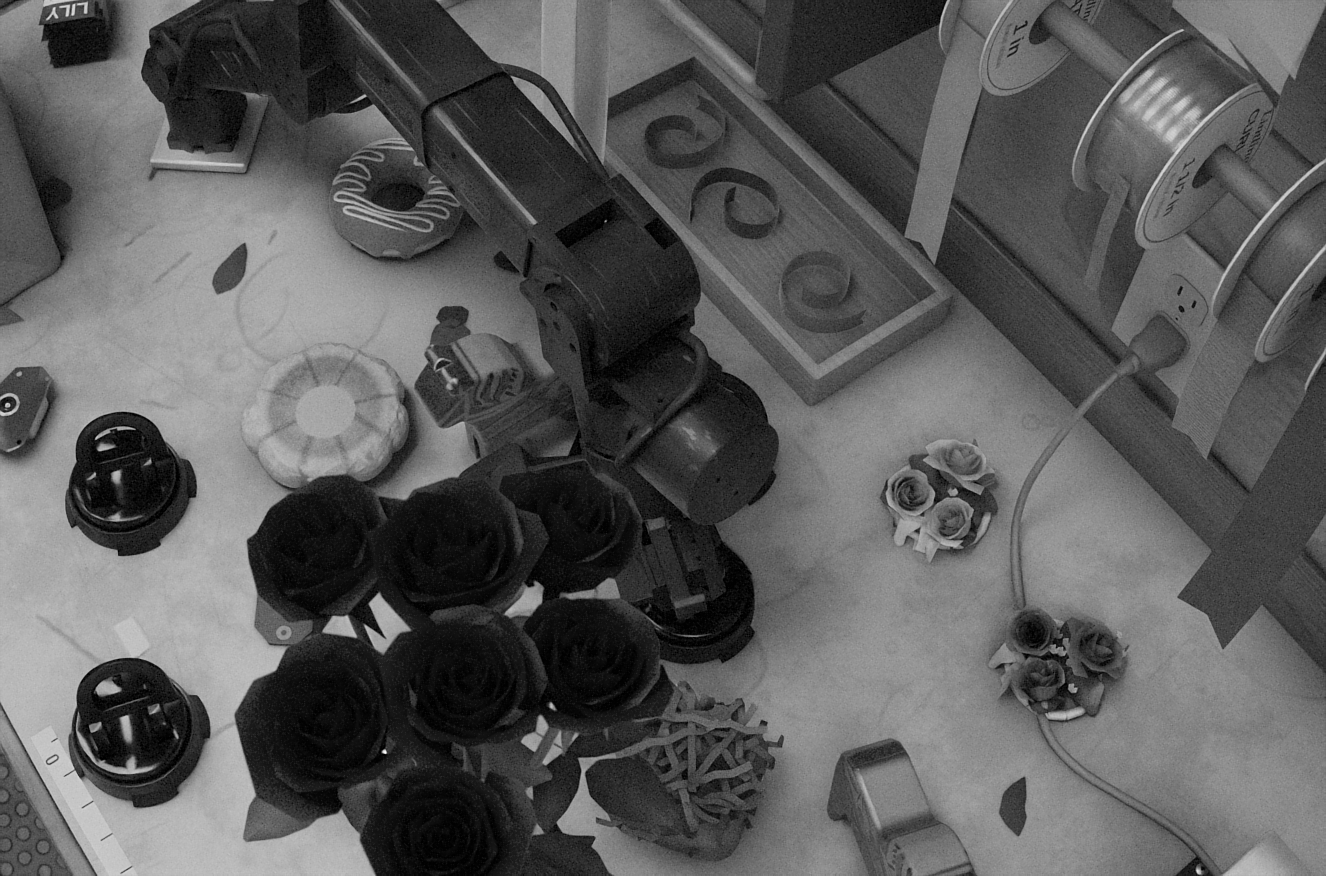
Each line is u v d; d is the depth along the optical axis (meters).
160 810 0.958
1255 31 0.625
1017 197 1.105
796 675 1.034
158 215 1.208
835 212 1.223
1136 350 1.015
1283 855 0.844
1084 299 1.099
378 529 0.585
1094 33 0.738
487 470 0.926
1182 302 1.002
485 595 0.576
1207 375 0.736
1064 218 1.073
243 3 1.086
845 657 1.043
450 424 1.011
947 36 0.770
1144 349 1.014
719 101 1.281
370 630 1.034
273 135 1.257
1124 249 1.036
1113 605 1.072
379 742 0.536
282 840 0.954
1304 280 0.653
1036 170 1.072
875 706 1.025
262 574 0.585
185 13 1.129
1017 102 1.052
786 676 1.033
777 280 1.192
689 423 0.822
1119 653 1.025
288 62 0.899
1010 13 0.731
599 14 1.019
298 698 0.538
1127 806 0.994
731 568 1.042
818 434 1.133
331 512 0.590
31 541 1.052
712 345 1.168
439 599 0.563
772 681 1.031
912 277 1.180
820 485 1.111
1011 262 1.135
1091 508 1.112
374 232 1.167
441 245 1.204
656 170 1.243
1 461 1.084
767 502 1.101
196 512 1.073
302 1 0.843
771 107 1.294
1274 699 1.038
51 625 1.020
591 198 0.814
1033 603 1.070
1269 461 0.723
